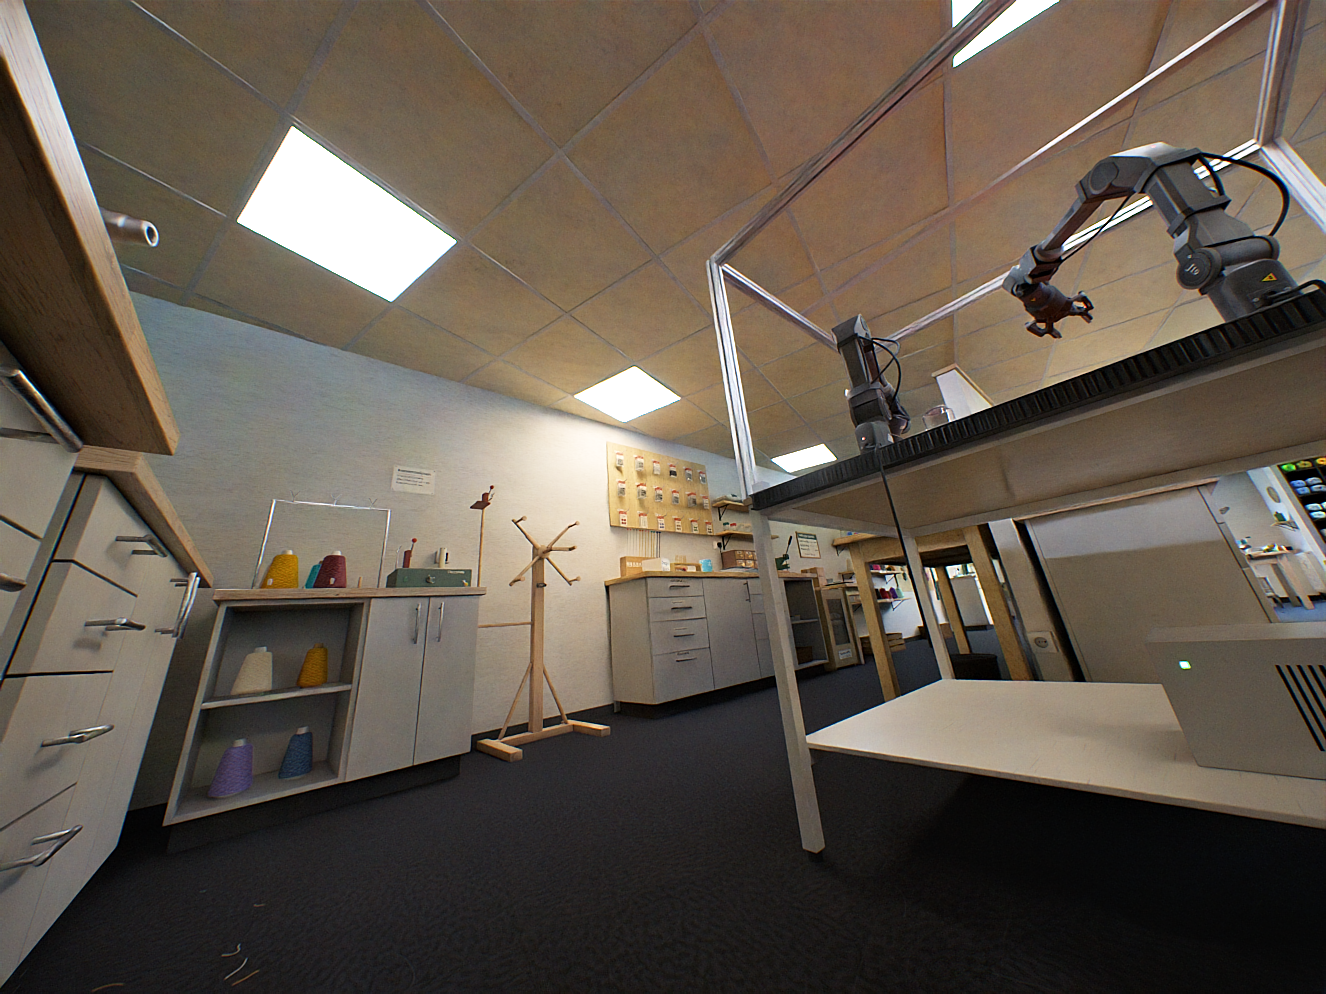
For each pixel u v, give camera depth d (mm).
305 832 1400
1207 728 707
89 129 1410
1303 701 645
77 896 1122
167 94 1343
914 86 1080
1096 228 1587
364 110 1429
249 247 1857
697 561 3916
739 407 1348
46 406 368
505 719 2476
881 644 2088
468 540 2655
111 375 438
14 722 541
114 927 965
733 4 1265
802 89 1485
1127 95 1178
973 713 1166
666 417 3712
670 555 3721
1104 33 1412
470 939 813
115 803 1078
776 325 2675
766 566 1178
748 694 3192
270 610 1936
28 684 554
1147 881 795
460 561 2586
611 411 3504
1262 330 576
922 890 830
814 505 1333
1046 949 665
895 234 2094
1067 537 1634
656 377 3095
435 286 2147
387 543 2368
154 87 1324
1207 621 1357
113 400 477
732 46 1357
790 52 1385
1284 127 1769
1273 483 6563
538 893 940
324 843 1302
